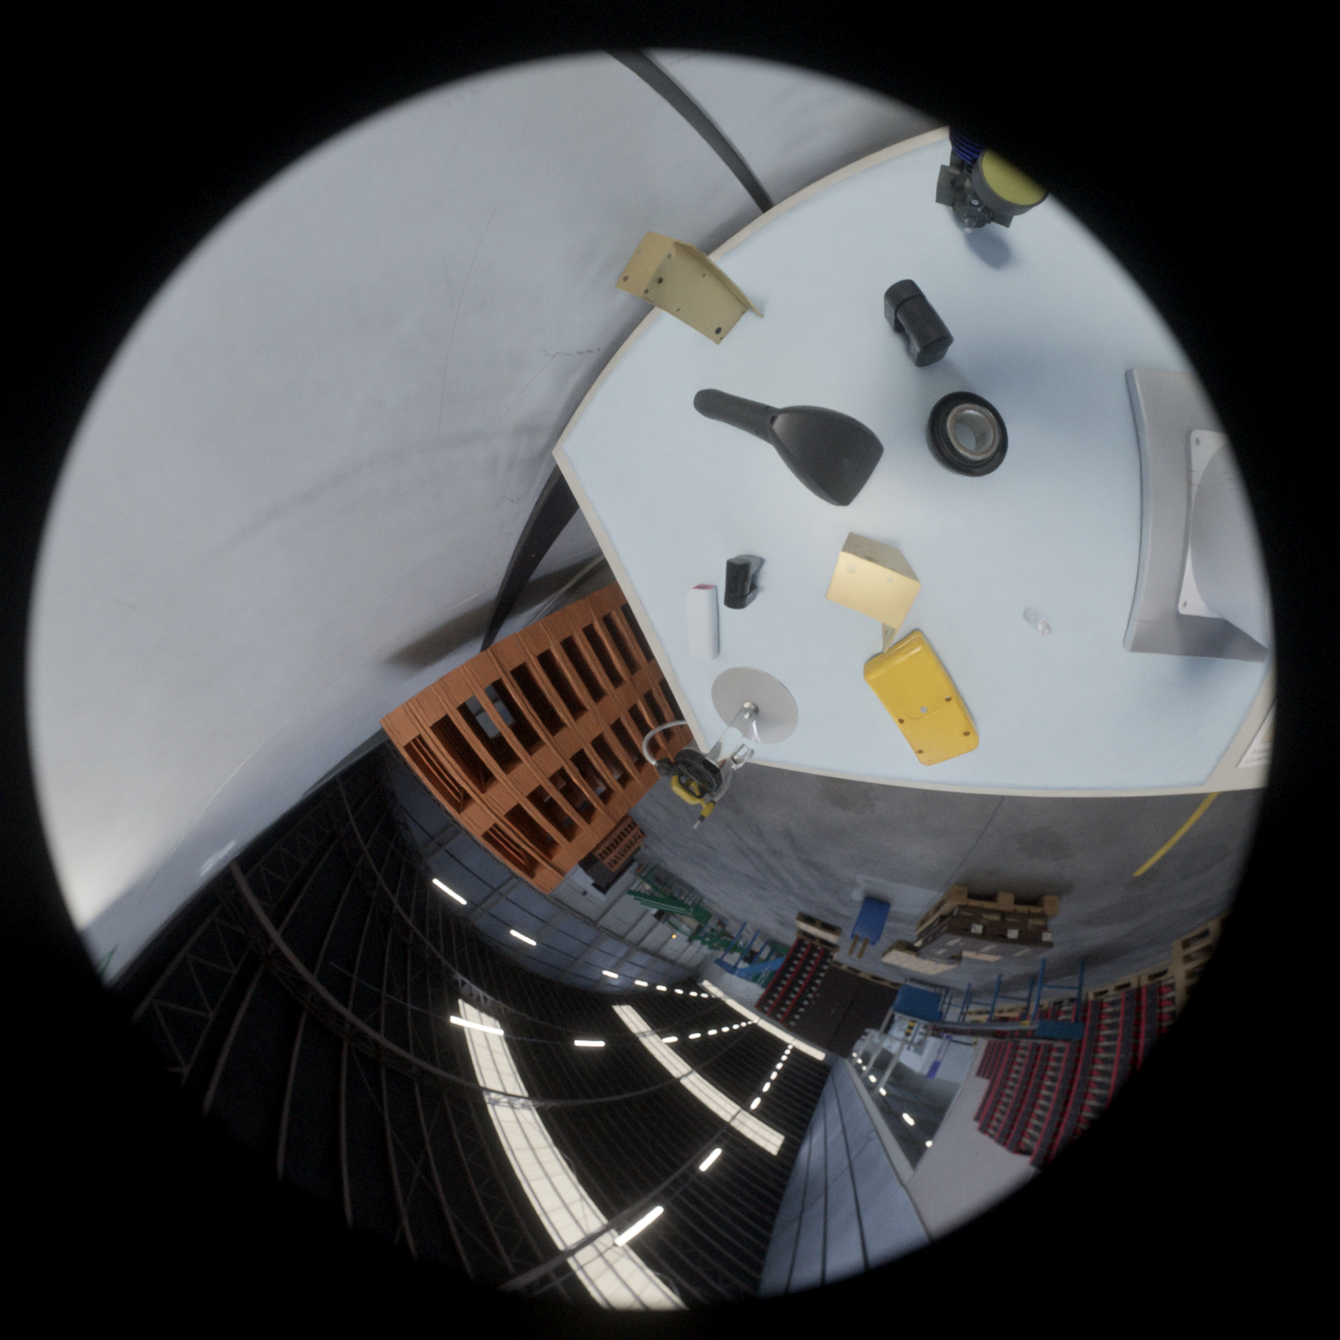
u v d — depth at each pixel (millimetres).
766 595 257
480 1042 3130
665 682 1758
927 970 1214
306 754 803
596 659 1366
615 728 1717
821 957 2934
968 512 88
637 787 1513
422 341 65
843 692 249
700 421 185
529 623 2895
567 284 73
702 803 1160
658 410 199
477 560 605
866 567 103
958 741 145
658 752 1648
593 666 1360
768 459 174
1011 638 97
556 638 1228
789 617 252
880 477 124
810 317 69
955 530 103
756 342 106
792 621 252
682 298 71
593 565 1522
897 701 184
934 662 145
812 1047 8696
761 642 294
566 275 63
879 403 89
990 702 127
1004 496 60
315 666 372
